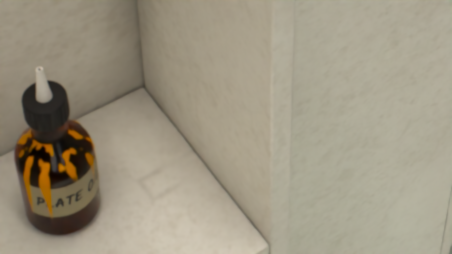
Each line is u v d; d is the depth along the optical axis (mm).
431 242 1262
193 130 755
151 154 760
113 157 755
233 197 743
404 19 975
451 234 1290
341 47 937
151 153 760
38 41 714
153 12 731
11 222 712
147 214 727
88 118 775
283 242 732
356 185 1080
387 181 1116
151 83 786
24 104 653
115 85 783
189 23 690
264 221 716
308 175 1014
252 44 629
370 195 1110
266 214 708
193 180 749
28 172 672
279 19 601
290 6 601
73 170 676
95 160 698
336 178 1049
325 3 889
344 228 1112
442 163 1173
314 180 1025
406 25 983
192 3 675
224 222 729
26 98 656
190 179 749
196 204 736
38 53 720
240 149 702
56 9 709
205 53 688
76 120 772
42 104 654
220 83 687
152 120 780
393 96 1034
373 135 1049
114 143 763
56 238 708
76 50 740
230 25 643
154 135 771
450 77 1084
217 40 666
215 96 701
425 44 1021
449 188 1216
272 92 634
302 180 1012
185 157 761
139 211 728
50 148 670
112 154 756
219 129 717
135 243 712
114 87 783
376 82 1002
